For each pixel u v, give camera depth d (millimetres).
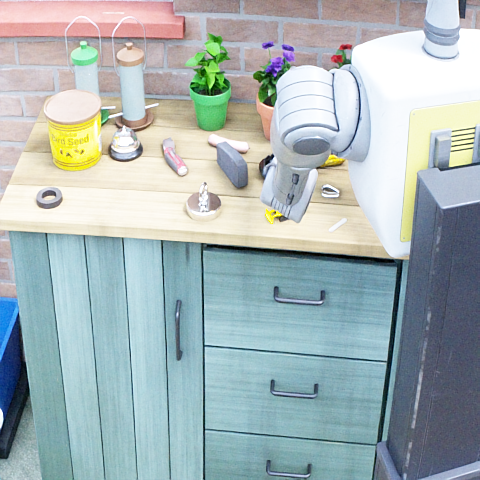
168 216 2369
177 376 2605
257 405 2583
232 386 2572
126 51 2579
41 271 2538
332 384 2476
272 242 2273
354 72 1504
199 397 2623
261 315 2423
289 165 1636
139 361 2612
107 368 2656
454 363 1552
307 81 1506
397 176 1482
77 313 2581
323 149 1538
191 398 2633
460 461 1686
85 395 2731
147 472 2829
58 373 2714
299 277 2330
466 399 1602
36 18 2722
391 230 1537
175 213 2374
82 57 2604
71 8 2742
